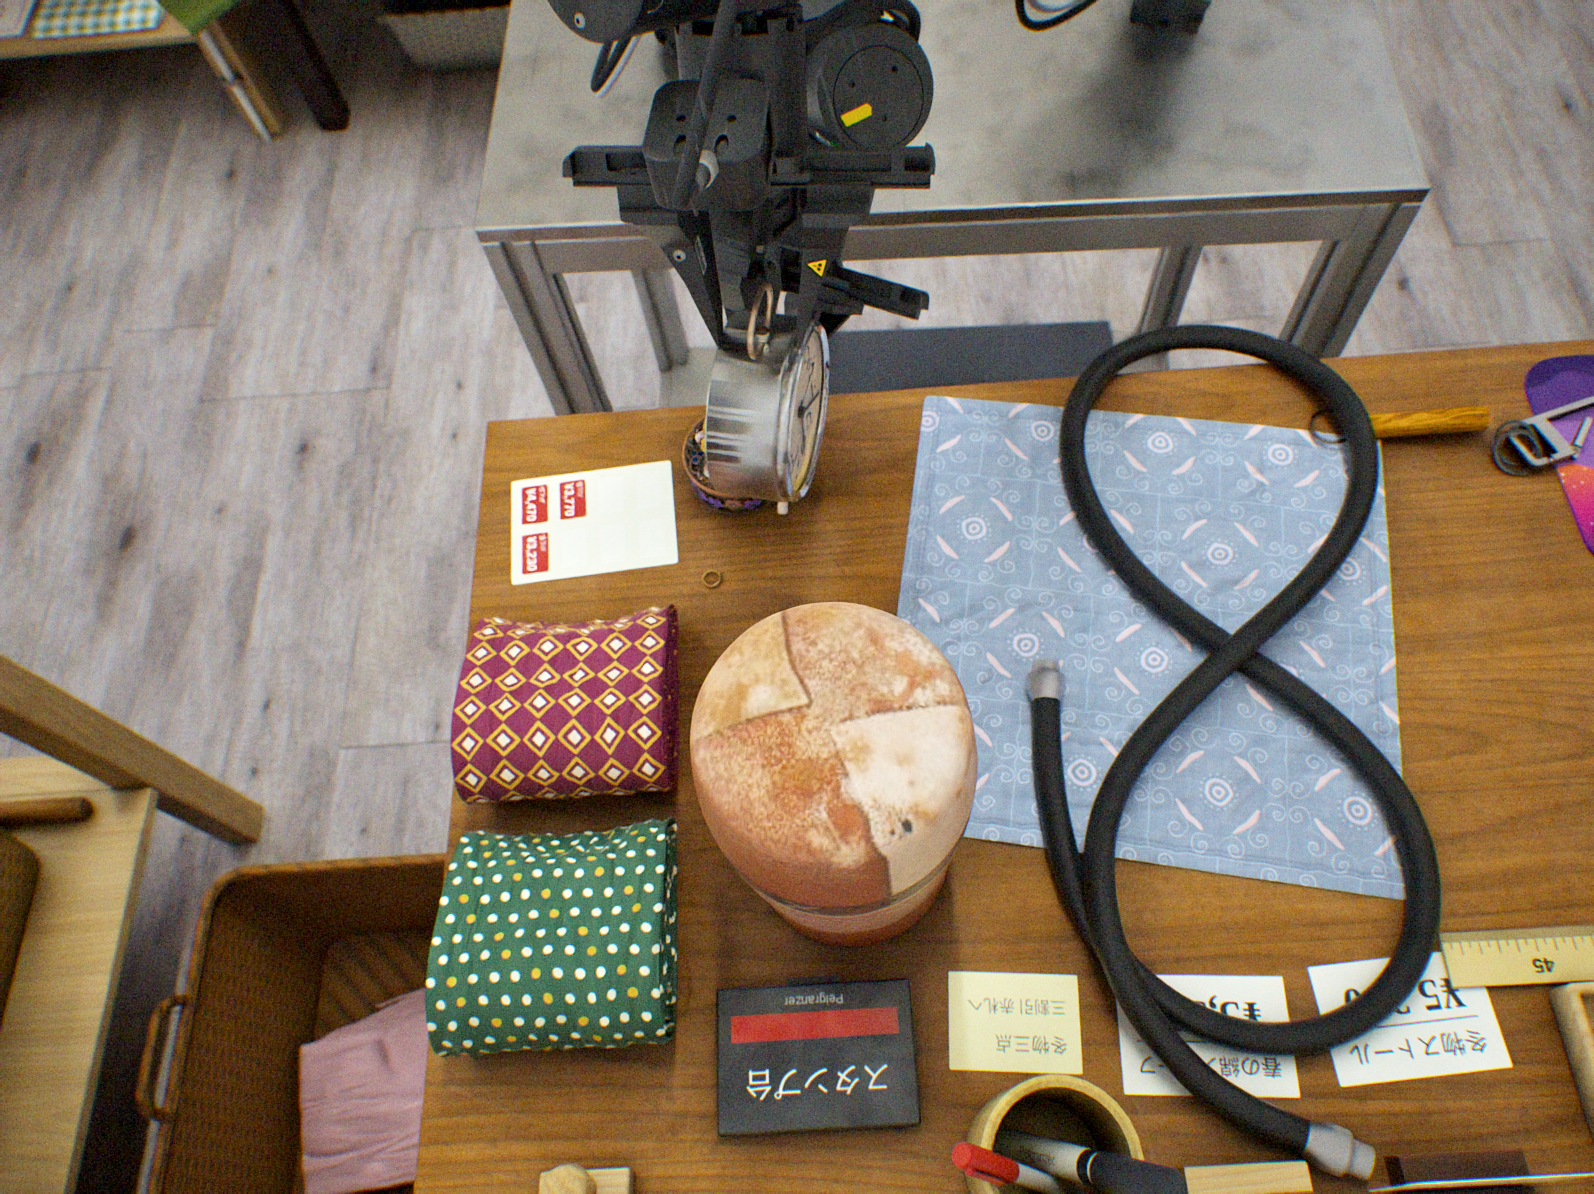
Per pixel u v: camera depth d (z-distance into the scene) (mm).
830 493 781
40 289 1921
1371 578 728
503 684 672
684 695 722
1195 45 899
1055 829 653
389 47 2135
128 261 1937
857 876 476
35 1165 1102
